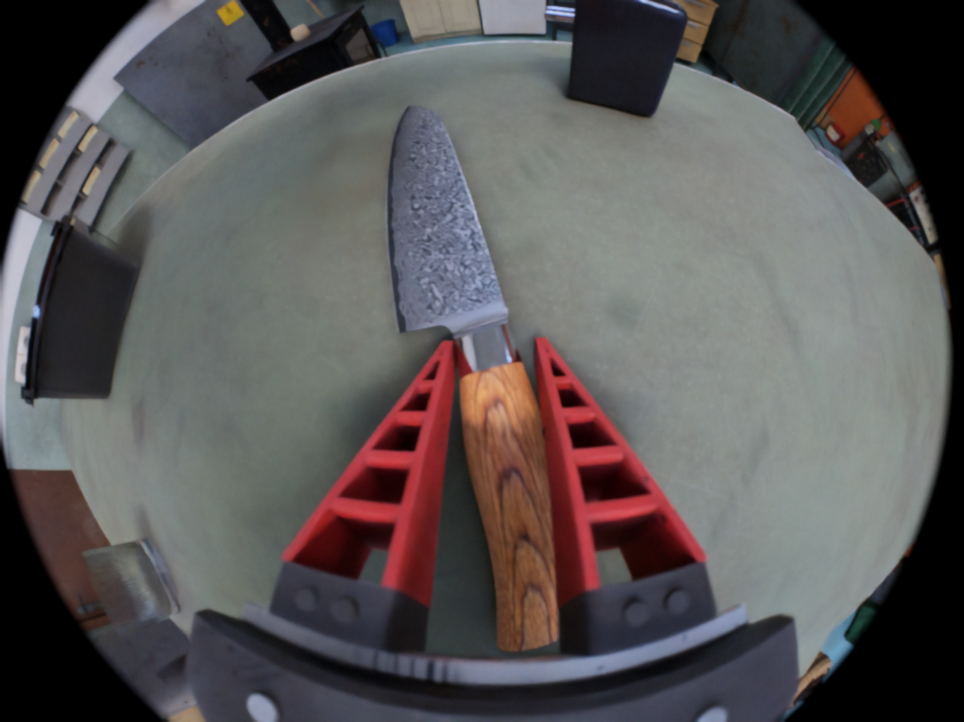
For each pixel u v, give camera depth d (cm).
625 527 5.3
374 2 127.2
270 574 11.9
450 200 12.8
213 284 15.7
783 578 7.6
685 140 12.9
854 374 8.6
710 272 11.5
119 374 17.5
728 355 10.8
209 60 52.8
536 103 14.5
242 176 17.5
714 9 57.1
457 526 11.3
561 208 13.0
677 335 11.4
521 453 9.5
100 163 29.1
